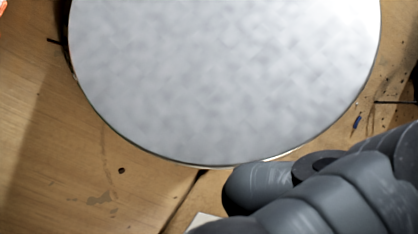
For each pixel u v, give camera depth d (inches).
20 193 14.89
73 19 12.62
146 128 11.59
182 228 17.19
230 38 11.95
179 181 16.77
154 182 16.43
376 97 18.77
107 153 15.50
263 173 7.29
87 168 15.42
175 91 11.74
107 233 16.40
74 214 15.75
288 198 5.01
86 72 12.15
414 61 18.92
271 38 11.86
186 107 11.61
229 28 12.03
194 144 11.37
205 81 11.72
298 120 11.29
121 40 12.26
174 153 11.37
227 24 12.06
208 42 11.98
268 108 11.41
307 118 11.28
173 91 11.74
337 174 5.00
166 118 11.59
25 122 14.29
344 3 11.99
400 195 4.84
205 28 12.09
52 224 15.58
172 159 11.34
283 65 11.65
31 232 15.41
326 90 11.42
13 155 14.45
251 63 11.73
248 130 11.33
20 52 13.65
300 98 11.42
